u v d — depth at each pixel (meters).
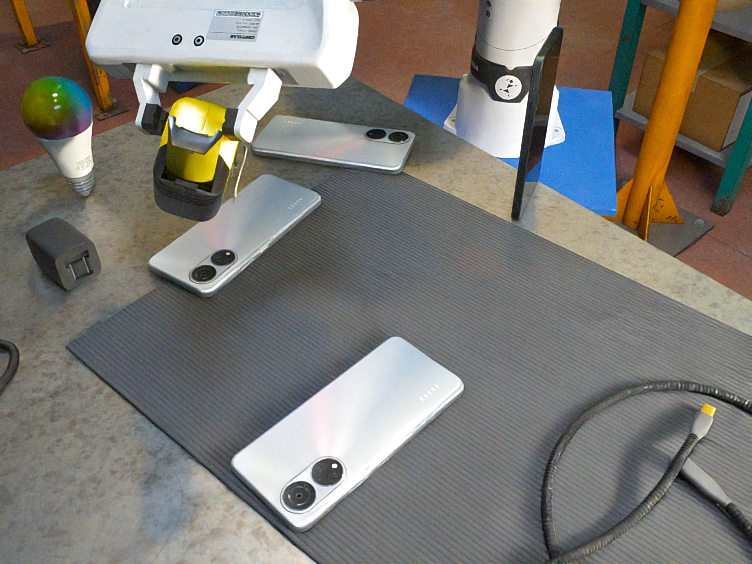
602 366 0.577
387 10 3.143
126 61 0.535
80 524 0.487
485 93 1.089
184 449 0.528
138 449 0.529
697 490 0.497
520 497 0.495
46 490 0.506
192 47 0.513
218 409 0.551
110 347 0.597
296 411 0.538
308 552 0.468
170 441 0.534
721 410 0.545
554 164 1.114
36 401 0.562
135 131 0.842
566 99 1.255
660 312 0.620
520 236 0.694
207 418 0.545
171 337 0.605
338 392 0.550
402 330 0.608
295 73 0.496
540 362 0.581
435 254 0.677
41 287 0.654
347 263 0.669
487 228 0.703
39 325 0.620
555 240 0.694
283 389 0.564
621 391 0.550
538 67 0.604
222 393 0.562
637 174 1.943
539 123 0.666
